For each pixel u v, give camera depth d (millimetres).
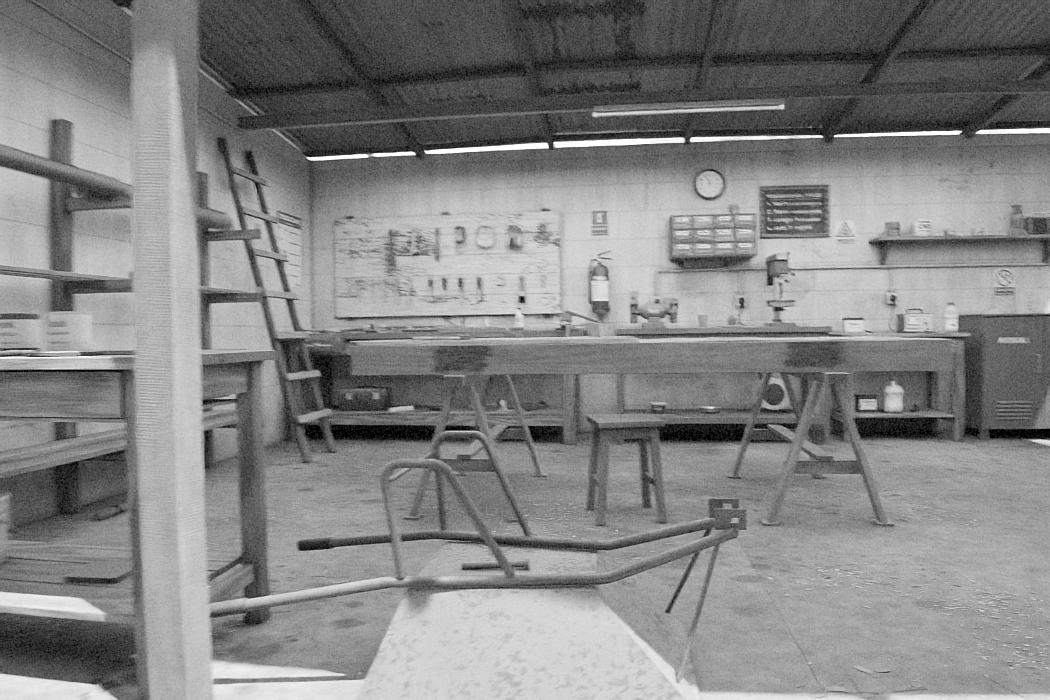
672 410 5744
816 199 5696
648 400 5910
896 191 5622
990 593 2159
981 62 4579
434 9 4079
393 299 6124
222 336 4821
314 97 5226
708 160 5808
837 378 2855
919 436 5399
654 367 3018
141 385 1458
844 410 2978
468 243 6031
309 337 5170
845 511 3227
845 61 4522
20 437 3112
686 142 5778
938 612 2032
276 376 5593
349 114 4923
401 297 6115
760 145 5752
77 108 3467
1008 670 1657
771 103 4555
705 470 4268
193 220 1516
